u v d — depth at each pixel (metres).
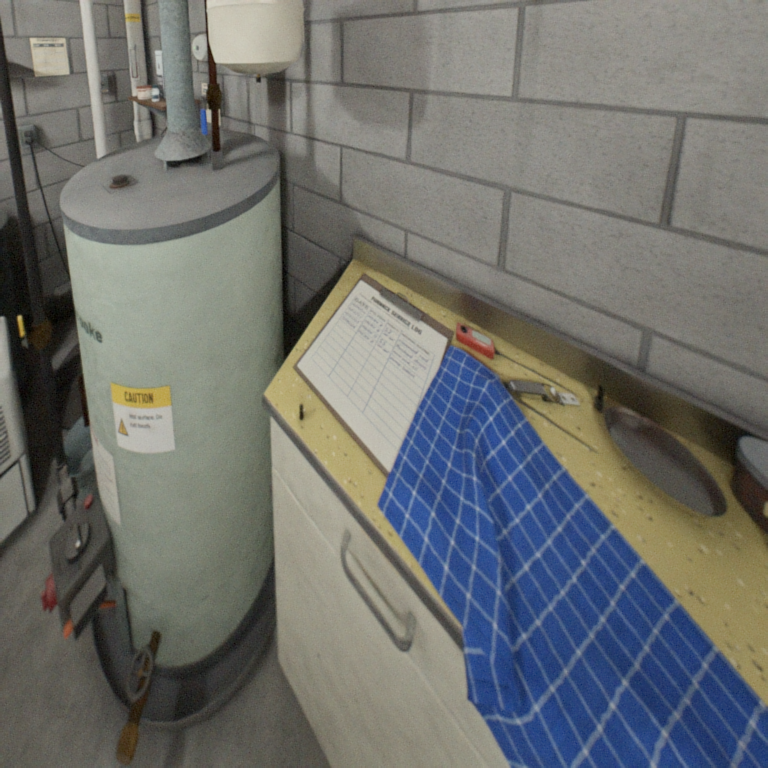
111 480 0.576
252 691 0.614
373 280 0.742
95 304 0.517
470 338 0.574
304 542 0.494
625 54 0.449
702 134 0.408
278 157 0.765
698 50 0.403
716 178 0.404
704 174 0.411
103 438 0.569
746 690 0.269
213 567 0.603
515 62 0.545
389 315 0.645
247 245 0.582
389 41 0.701
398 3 0.677
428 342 0.585
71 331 1.412
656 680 0.271
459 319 0.635
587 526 0.361
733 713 0.260
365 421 0.464
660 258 0.447
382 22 0.708
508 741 0.268
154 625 0.600
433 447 0.434
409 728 0.379
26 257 0.647
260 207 0.610
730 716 0.258
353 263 0.805
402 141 0.707
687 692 0.267
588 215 0.497
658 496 0.384
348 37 0.777
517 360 0.551
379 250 0.762
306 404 0.491
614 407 0.457
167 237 0.488
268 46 0.461
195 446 0.554
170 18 0.671
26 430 1.047
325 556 0.459
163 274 0.496
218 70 1.217
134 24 1.570
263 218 0.623
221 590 0.618
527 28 0.525
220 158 0.690
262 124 1.063
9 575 0.757
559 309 0.538
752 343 0.399
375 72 0.735
